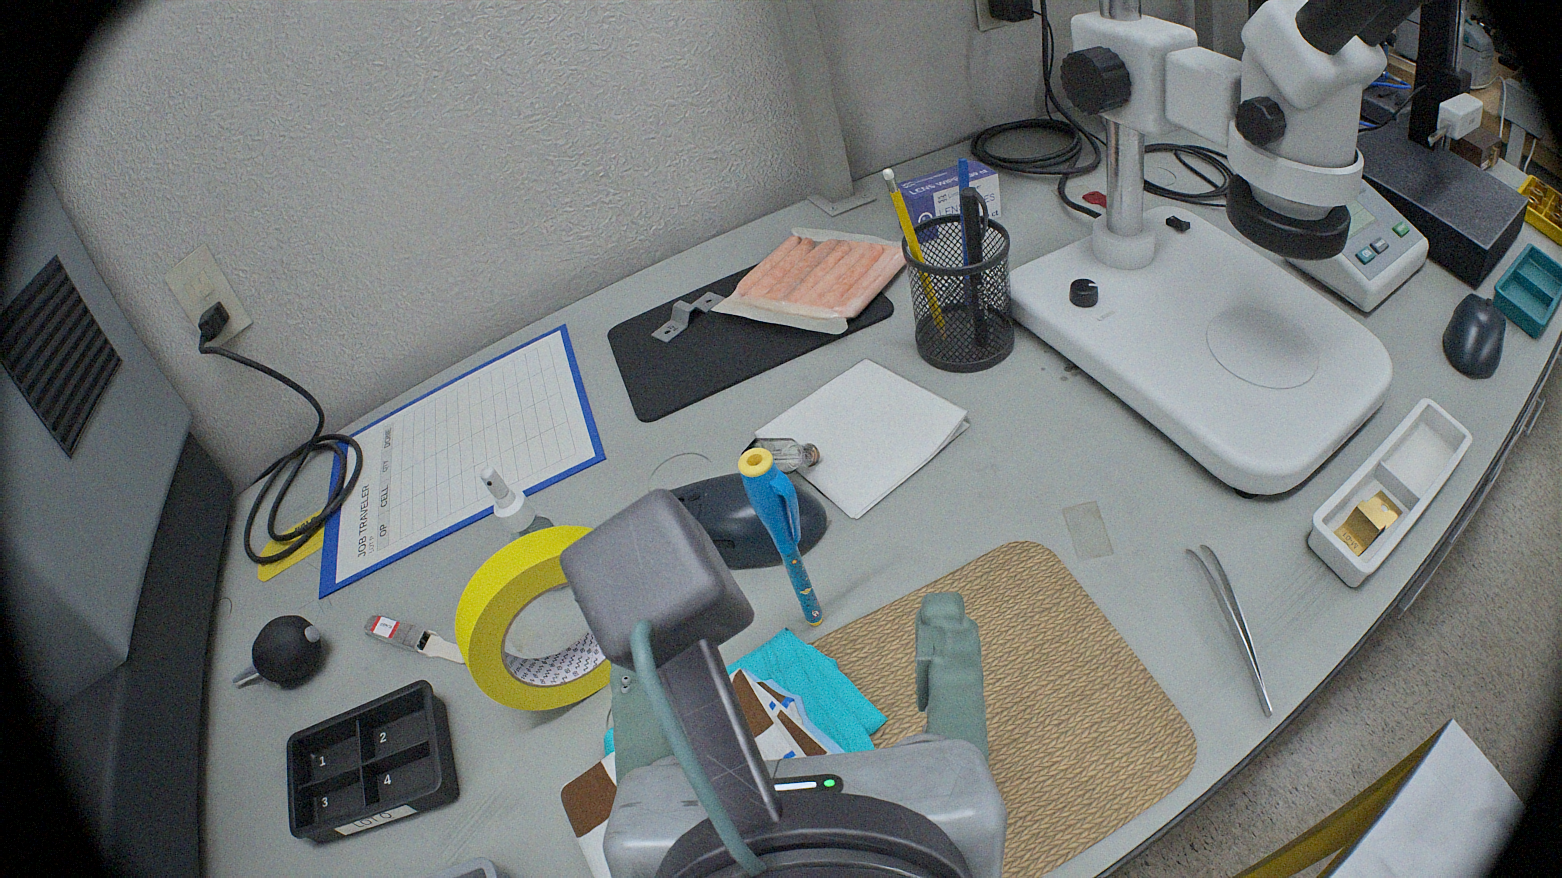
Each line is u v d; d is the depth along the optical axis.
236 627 0.539
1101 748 0.339
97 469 0.402
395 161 0.624
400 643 0.480
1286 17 0.266
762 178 0.827
